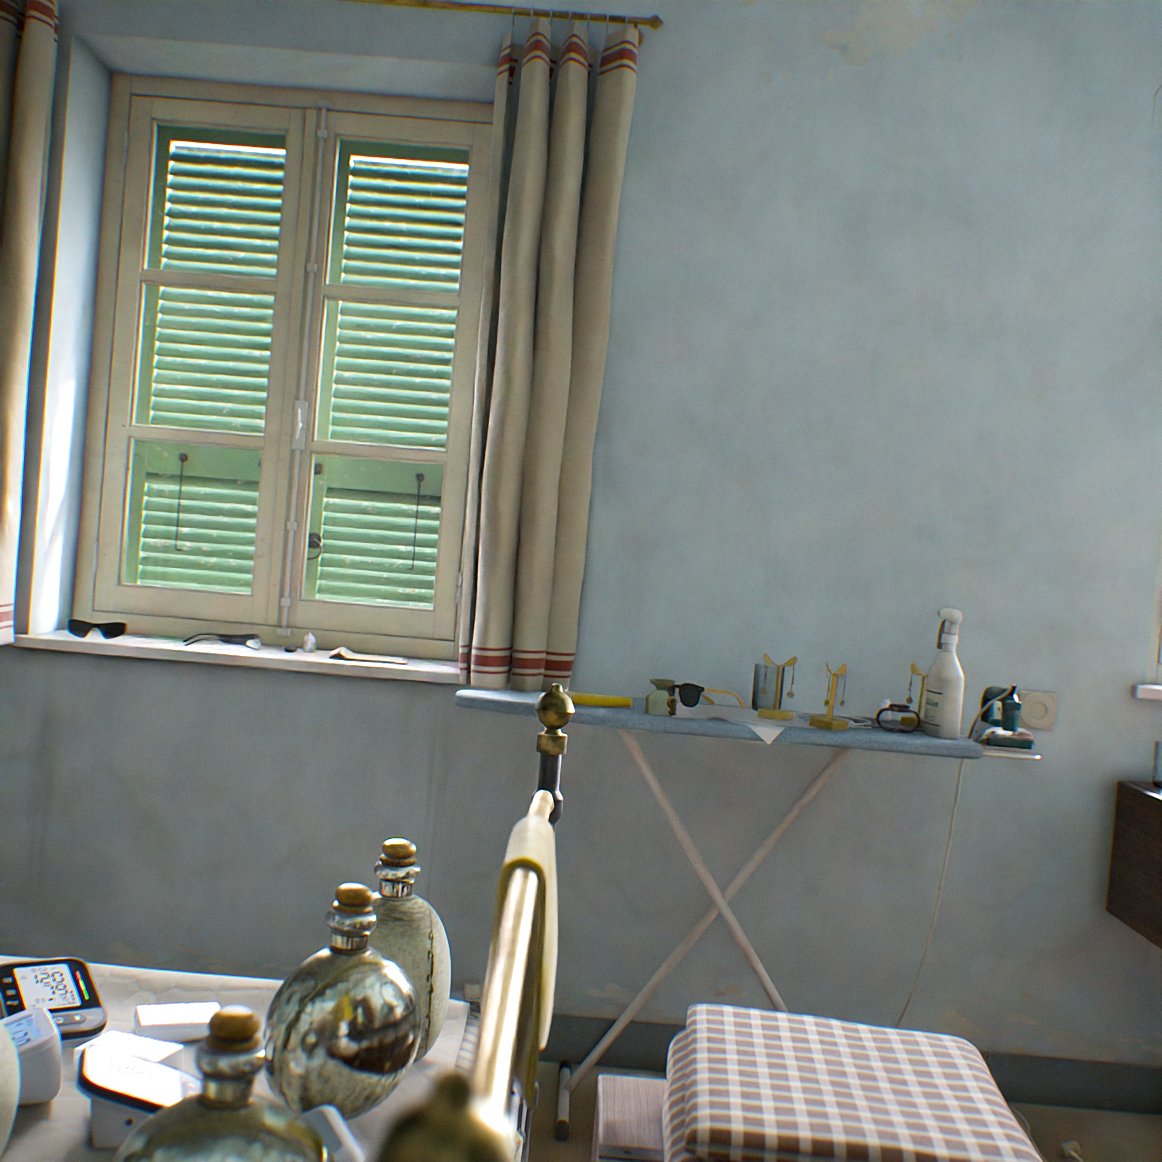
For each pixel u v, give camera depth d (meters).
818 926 3.257
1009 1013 3.258
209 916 3.273
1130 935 3.249
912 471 3.227
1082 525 3.226
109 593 3.527
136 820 3.269
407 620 3.520
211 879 3.270
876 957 3.258
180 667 3.258
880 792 3.247
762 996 3.263
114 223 3.502
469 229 3.492
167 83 3.491
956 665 2.863
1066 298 3.212
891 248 3.214
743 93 3.208
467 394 3.503
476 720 3.254
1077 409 3.219
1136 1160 2.979
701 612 3.241
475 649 3.093
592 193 3.091
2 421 3.088
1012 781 3.243
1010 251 3.211
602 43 3.209
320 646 3.524
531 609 3.063
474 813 3.259
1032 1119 3.161
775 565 3.236
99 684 3.261
